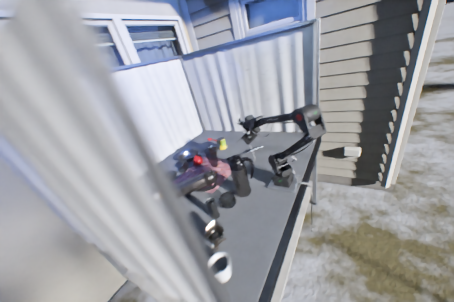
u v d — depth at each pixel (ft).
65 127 0.903
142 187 0.817
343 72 5.165
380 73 4.825
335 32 4.812
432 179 6.431
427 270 4.245
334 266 4.707
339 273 4.551
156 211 0.891
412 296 3.912
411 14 4.062
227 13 5.739
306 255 5.083
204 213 3.417
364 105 5.358
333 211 6.128
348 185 6.978
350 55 4.901
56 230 4.020
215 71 5.763
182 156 5.576
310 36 4.183
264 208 3.226
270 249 2.562
